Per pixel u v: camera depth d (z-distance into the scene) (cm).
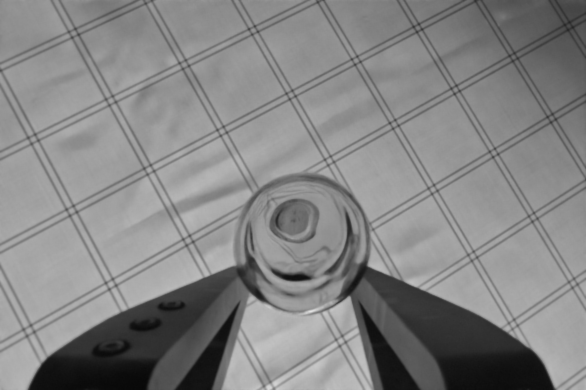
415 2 34.9
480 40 35.1
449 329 8.0
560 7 36.3
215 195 31.3
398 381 10.2
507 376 6.6
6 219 29.6
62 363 6.5
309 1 34.0
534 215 33.7
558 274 33.3
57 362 6.5
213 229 31.0
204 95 32.2
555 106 35.1
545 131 34.7
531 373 6.7
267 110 32.5
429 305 9.3
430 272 32.2
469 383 6.5
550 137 34.7
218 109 32.1
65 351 6.7
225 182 31.5
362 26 34.2
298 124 32.6
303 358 30.5
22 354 28.7
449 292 32.2
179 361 7.5
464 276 32.5
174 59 32.3
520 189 33.8
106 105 31.3
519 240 33.3
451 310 9.0
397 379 10.3
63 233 29.9
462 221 33.0
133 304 29.8
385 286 10.8
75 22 31.9
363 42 34.0
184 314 8.6
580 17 36.4
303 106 32.9
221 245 30.9
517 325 32.4
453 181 33.3
